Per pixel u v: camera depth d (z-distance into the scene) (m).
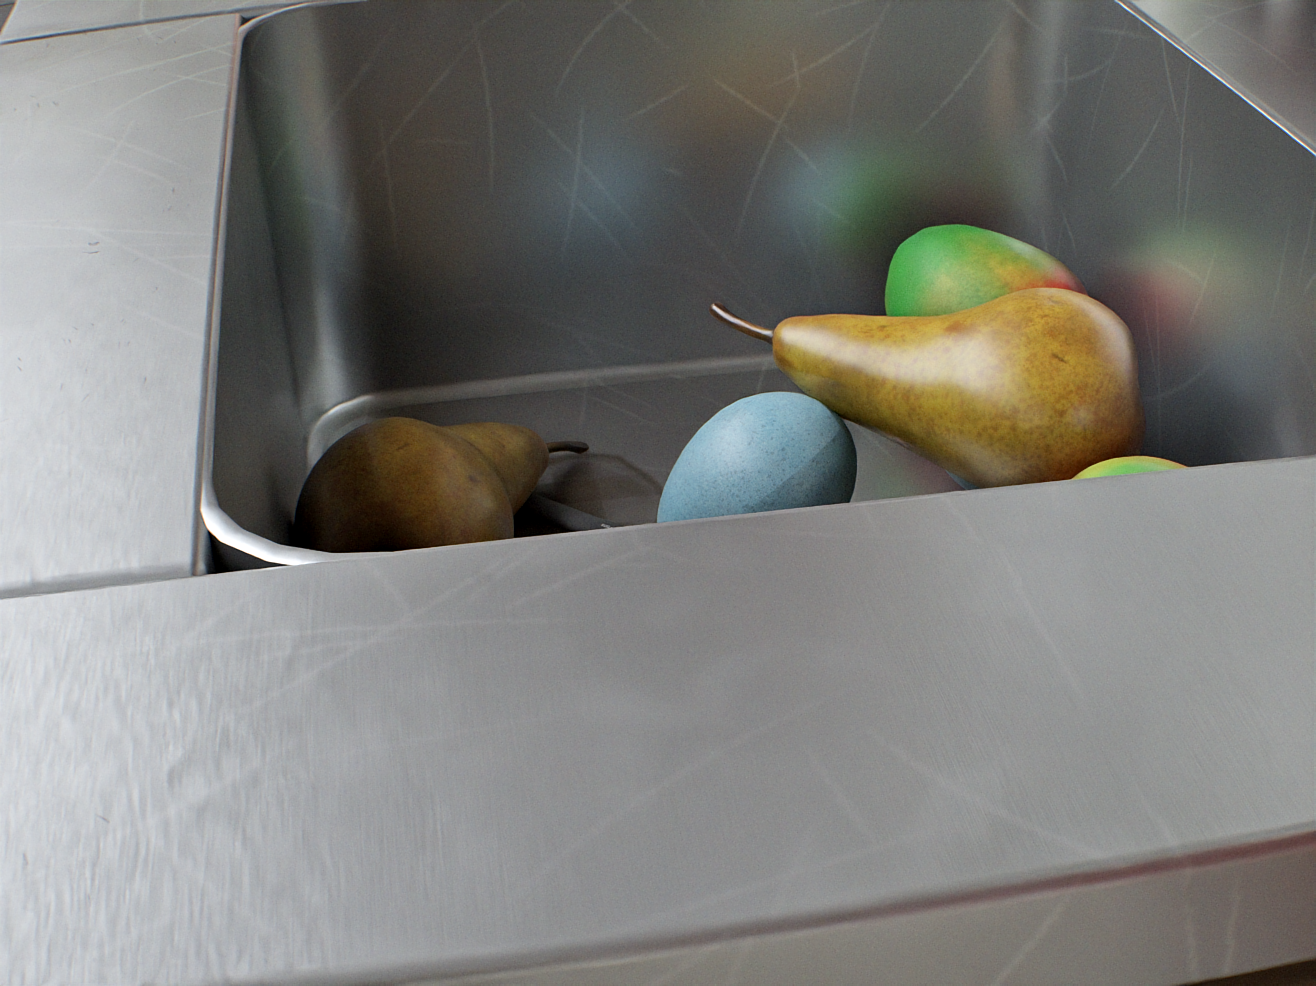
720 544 0.404
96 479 0.423
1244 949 0.338
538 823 0.328
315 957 0.299
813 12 0.793
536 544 0.403
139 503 0.415
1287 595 0.390
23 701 0.353
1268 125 0.645
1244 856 0.326
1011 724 0.353
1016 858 0.322
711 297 0.844
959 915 0.317
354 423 0.814
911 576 0.395
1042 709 0.357
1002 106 0.828
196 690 0.357
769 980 0.315
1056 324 0.662
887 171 0.834
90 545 0.400
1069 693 0.362
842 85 0.811
